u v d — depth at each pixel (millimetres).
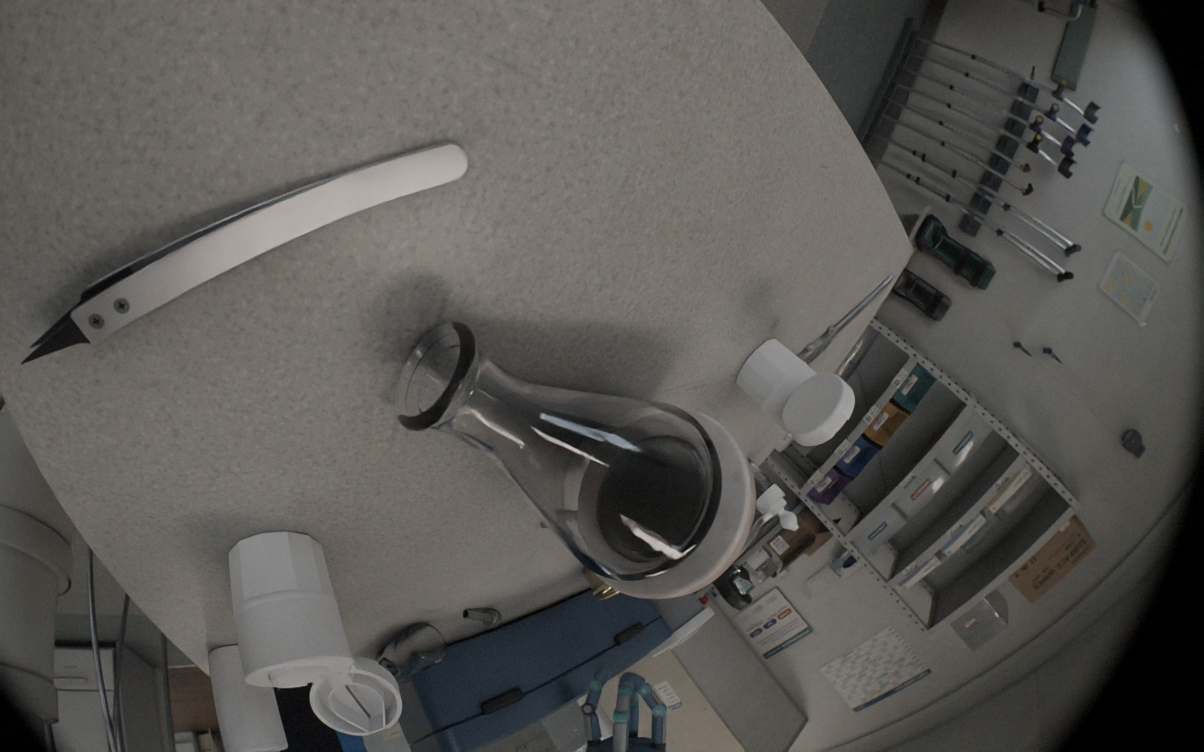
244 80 65
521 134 106
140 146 58
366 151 88
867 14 1239
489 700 333
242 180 76
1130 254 752
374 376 128
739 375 289
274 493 133
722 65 122
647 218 148
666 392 243
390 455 154
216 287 85
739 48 121
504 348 151
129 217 64
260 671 99
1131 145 678
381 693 148
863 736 1388
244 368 101
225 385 100
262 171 77
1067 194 1001
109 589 958
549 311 151
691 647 2091
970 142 1385
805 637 1898
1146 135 597
